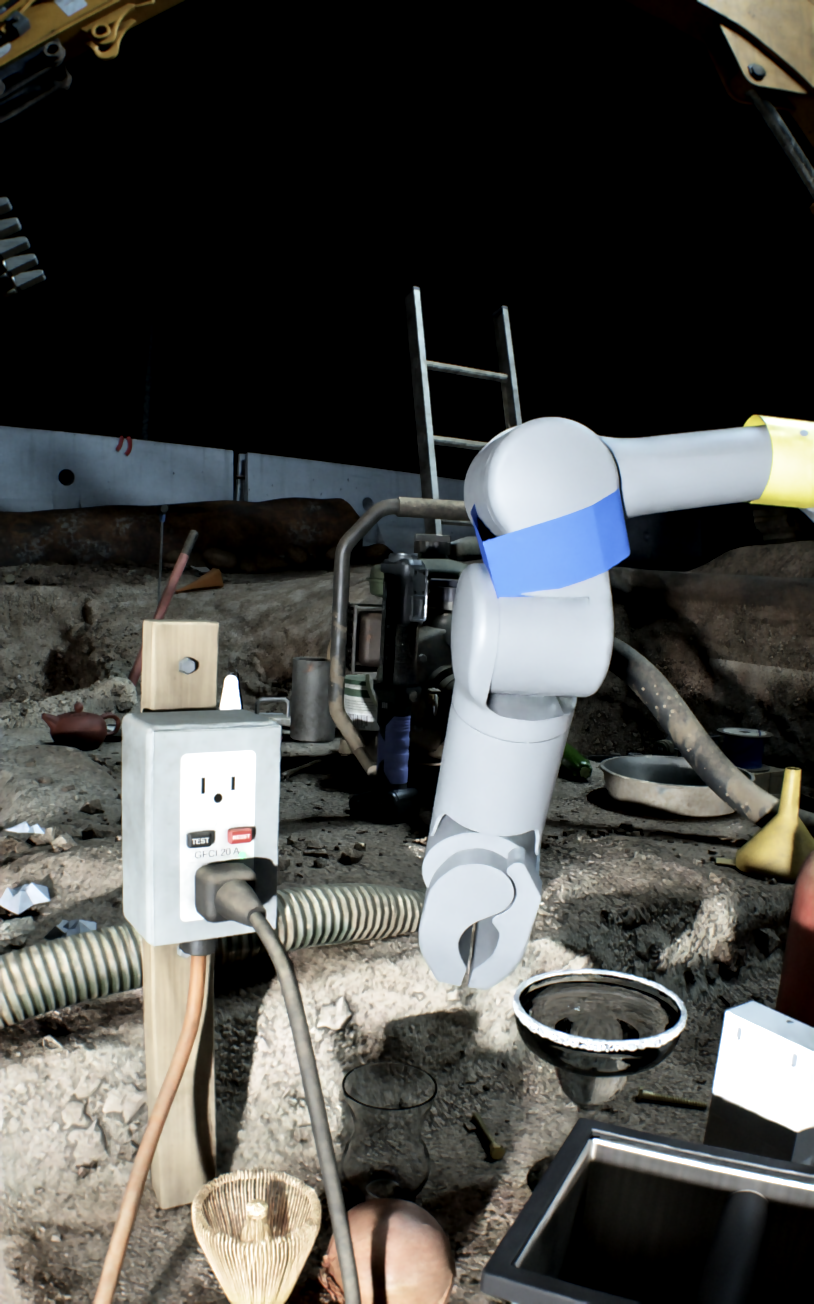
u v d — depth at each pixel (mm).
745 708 3351
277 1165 612
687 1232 483
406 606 1202
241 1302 406
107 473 6338
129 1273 487
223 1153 602
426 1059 709
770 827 1059
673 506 474
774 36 2904
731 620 3419
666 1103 714
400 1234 451
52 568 4812
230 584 4841
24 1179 534
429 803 1348
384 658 1233
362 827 1202
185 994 548
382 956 719
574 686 465
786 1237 457
